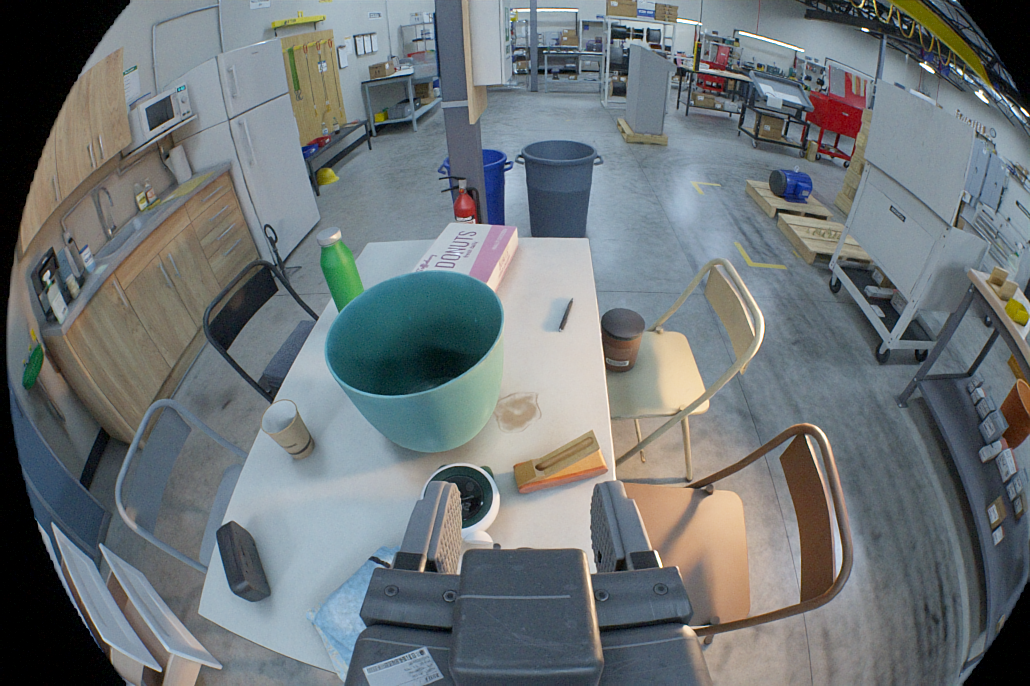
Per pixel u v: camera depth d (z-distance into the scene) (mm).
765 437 1569
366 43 4407
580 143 2484
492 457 717
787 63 9360
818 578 550
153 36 1068
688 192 3430
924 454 1393
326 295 2320
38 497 425
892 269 1681
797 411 1658
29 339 662
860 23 5612
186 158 1812
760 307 2213
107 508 1083
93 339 1030
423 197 3336
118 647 284
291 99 3167
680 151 4402
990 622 445
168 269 1582
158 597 789
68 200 892
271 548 554
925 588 914
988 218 1918
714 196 3400
